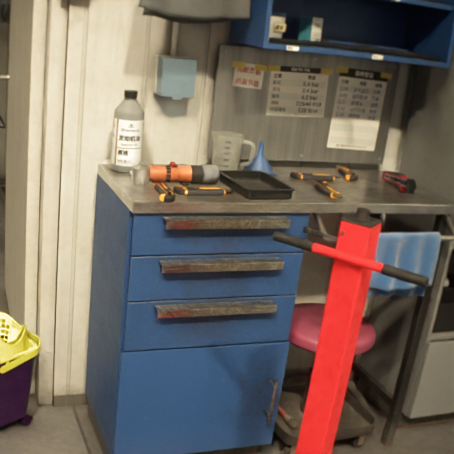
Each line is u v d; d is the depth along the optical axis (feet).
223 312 6.508
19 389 7.521
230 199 6.254
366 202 6.596
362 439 7.904
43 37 6.874
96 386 7.543
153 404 6.838
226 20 6.443
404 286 6.782
